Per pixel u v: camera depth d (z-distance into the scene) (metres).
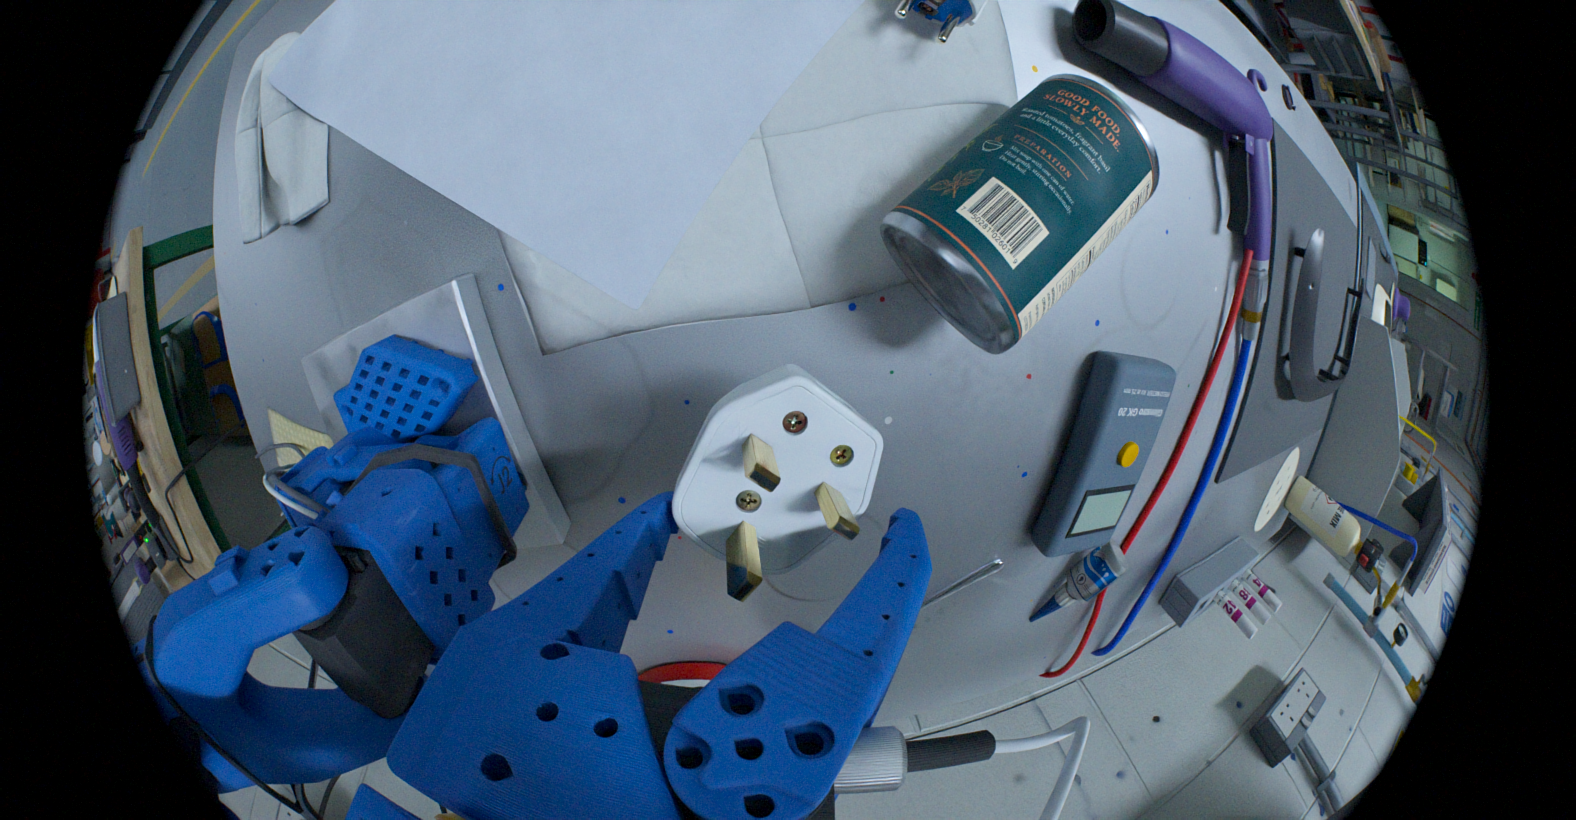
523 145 0.138
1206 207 0.180
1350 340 0.245
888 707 0.326
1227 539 0.353
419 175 0.132
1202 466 0.273
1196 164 0.168
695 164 0.153
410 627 0.071
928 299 0.179
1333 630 0.213
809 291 0.179
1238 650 0.317
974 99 0.152
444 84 0.118
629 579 0.087
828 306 0.183
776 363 0.189
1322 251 0.160
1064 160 0.108
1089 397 0.208
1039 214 0.112
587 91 0.134
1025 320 0.127
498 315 0.165
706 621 0.248
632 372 0.183
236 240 0.103
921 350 0.195
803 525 0.110
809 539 0.112
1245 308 0.205
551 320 0.169
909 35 0.139
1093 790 0.244
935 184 0.129
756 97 0.145
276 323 0.135
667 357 0.182
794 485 0.107
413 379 0.133
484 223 0.148
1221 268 0.199
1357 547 0.199
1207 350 0.223
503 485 0.128
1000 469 0.229
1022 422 0.219
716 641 0.257
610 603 0.079
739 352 0.186
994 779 0.296
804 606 0.251
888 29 0.137
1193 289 0.202
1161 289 0.199
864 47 0.140
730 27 0.132
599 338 0.175
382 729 0.052
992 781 0.295
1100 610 0.326
